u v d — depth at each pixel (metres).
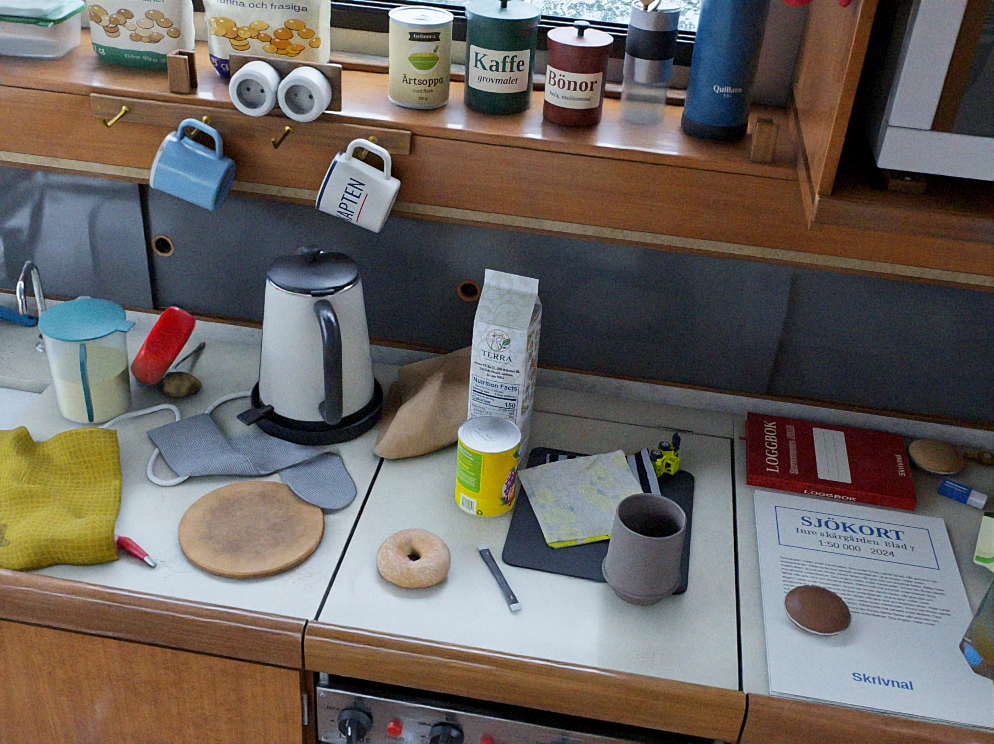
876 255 1.433
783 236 1.439
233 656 1.193
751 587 1.289
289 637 1.164
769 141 1.385
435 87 1.475
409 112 1.472
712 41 1.390
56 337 1.390
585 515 1.361
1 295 1.689
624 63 1.473
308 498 1.348
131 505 1.339
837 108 1.159
